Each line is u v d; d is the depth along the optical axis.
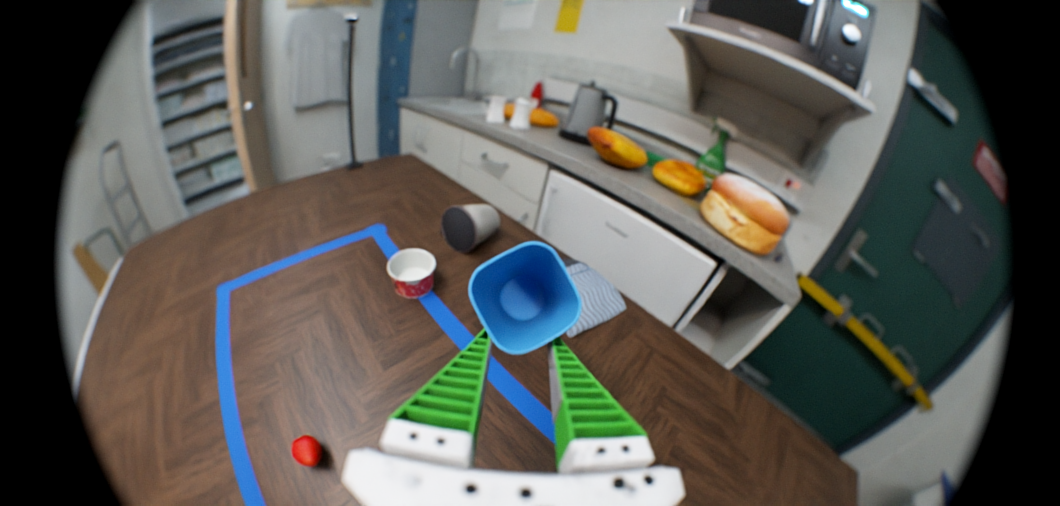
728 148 0.745
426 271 0.502
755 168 0.701
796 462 0.273
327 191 0.690
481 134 0.969
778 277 0.435
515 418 0.328
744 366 0.954
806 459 0.273
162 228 0.780
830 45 0.234
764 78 0.480
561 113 1.216
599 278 0.564
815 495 0.207
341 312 0.389
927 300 0.292
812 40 0.246
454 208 0.541
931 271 0.273
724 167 0.757
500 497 0.069
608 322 0.505
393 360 0.353
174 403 0.136
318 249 0.489
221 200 1.584
